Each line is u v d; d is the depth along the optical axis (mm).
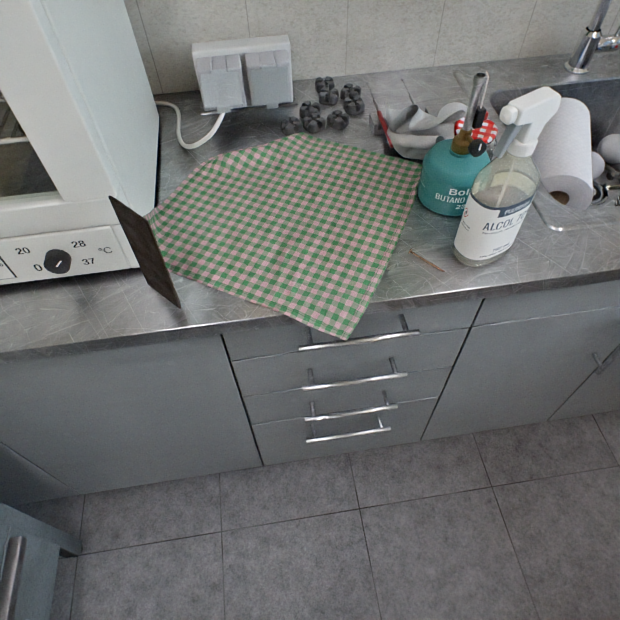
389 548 1338
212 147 923
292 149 901
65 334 680
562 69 1056
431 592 1275
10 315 702
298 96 1020
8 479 1133
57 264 677
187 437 1093
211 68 875
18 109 513
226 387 929
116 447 1078
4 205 617
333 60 1036
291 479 1453
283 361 881
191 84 1033
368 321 815
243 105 933
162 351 795
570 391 1220
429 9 981
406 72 1067
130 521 1393
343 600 1268
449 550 1332
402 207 815
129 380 854
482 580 1288
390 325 836
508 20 1023
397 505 1403
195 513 1402
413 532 1360
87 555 1344
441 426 1285
